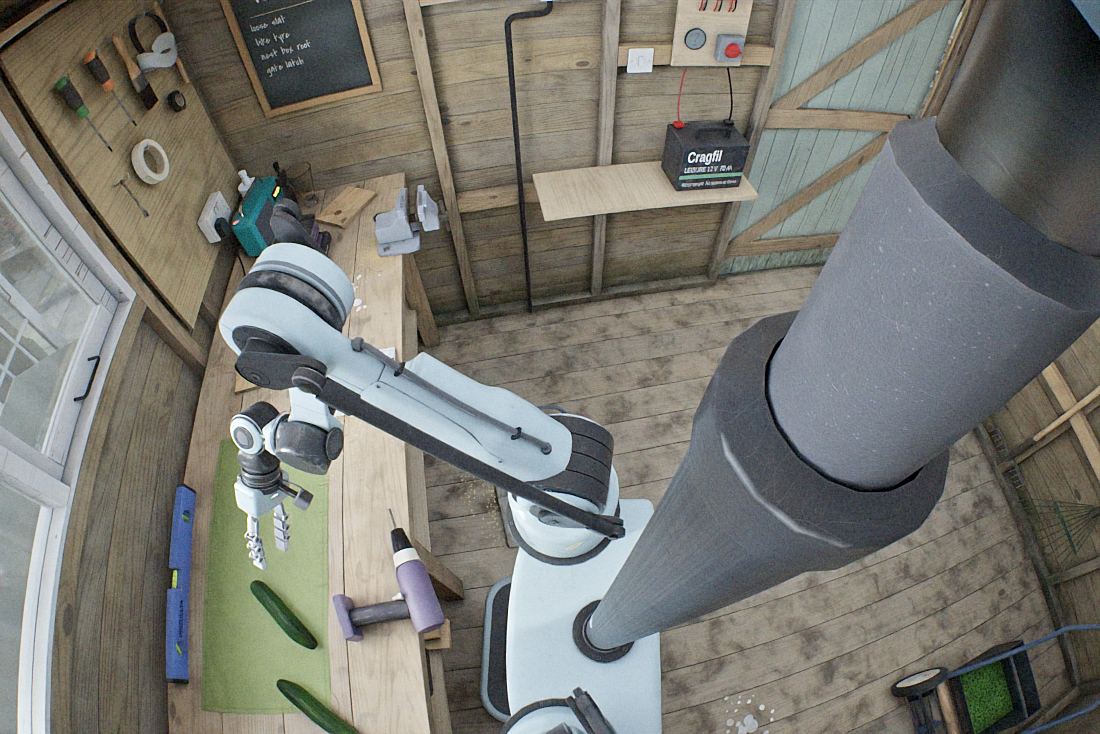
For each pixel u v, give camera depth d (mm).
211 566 921
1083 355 1315
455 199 1795
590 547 668
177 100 1062
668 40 1419
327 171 1618
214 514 987
